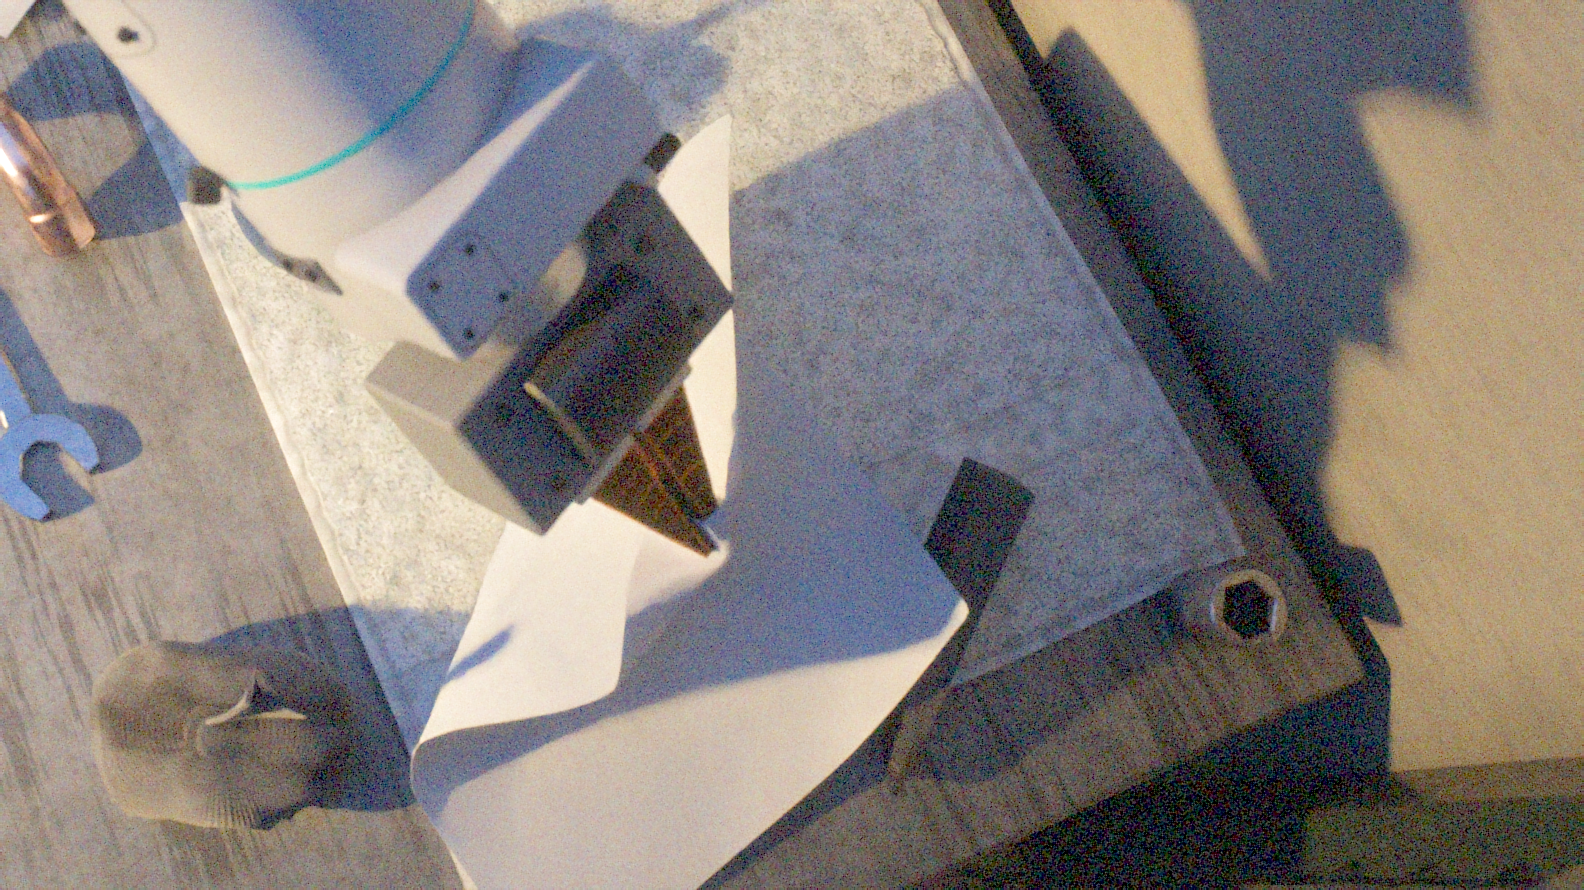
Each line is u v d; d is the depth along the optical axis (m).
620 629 0.795
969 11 0.960
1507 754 0.813
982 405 0.894
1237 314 0.880
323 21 0.607
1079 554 0.873
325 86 0.615
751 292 0.909
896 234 0.919
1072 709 0.856
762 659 0.855
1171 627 0.868
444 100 0.630
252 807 0.805
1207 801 1.016
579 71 0.636
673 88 0.941
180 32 0.606
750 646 0.857
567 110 0.632
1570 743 0.773
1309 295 0.826
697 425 0.796
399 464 0.882
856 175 0.928
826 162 0.930
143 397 0.895
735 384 0.781
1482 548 0.781
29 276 0.912
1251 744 1.005
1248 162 0.833
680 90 0.940
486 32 0.647
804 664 0.851
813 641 0.854
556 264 0.681
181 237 0.919
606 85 0.638
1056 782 0.847
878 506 0.861
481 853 0.828
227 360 0.901
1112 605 0.866
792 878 0.833
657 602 0.770
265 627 0.863
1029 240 0.919
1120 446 0.889
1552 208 0.681
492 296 0.627
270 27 0.604
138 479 0.883
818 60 0.946
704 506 0.761
